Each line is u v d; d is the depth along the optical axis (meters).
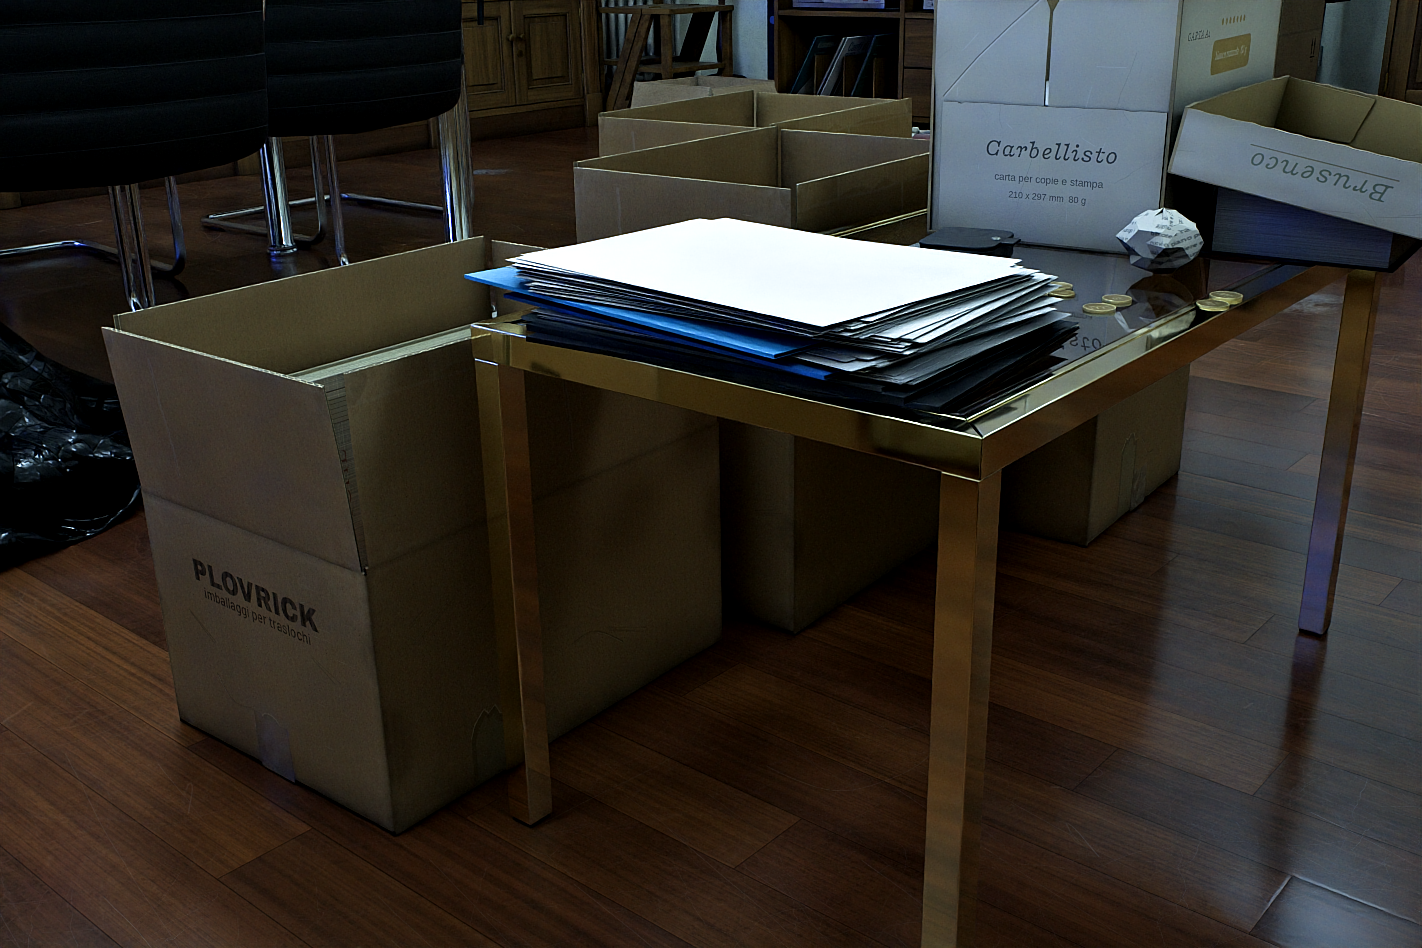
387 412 1.081
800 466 1.447
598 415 1.271
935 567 1.667
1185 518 1.796
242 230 3.686
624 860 1.141
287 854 1.156
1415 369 2.395
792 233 1.100
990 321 0.923
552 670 1.290
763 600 1.516
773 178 1.800
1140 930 1.051
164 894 1.109
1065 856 1.137
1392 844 1.145
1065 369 0.915
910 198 1.517
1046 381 0.894
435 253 1.491
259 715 1.254
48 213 4.060
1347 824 1.172
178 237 3.152
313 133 2.472
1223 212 1.229
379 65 2.485
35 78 1.839
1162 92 1.188
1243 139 1.148
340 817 1.204
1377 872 1.112
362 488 1.075
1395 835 1.157
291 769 1.246
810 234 1.096
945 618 0.844
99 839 1.179
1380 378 2.350
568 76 5.723
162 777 1.267
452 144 2.908
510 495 1.081
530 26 5.510
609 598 1.334
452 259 1.511
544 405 1.213
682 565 1.415
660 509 1.367
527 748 1.157
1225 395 2.276
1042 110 1.250
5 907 1.097
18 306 2.984
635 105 4.602
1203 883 1.102
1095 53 1.209
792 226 1.819
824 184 1.380
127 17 1.894
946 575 0.834
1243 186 1.160
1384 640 1.477
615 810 1.207
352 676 1.142
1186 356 1.006
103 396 2.047
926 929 0.925
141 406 1.213
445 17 2.567
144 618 1.571
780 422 0.882
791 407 0.873
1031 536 1.749
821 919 1.068
